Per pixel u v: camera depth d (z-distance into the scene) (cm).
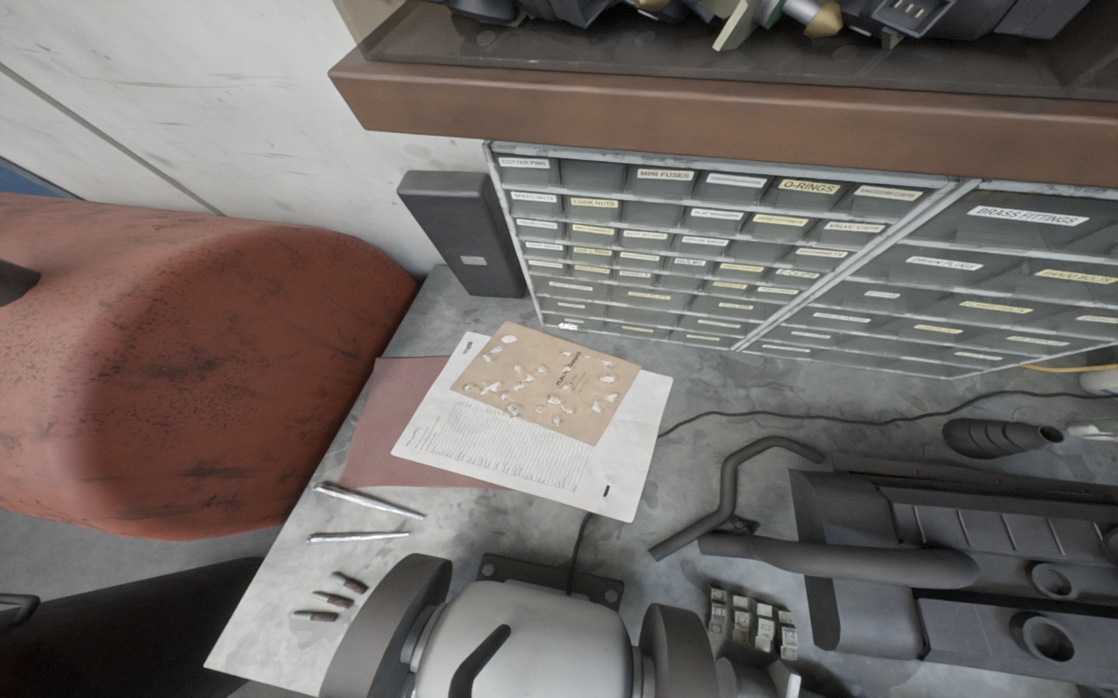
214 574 103.6
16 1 39.0
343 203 65.6
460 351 70.2
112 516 39.1
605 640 36.5
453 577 52.5
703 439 60.9
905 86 16.8
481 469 59.5
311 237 54.1
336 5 34.1
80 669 66.3
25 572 123.2
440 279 79.3
